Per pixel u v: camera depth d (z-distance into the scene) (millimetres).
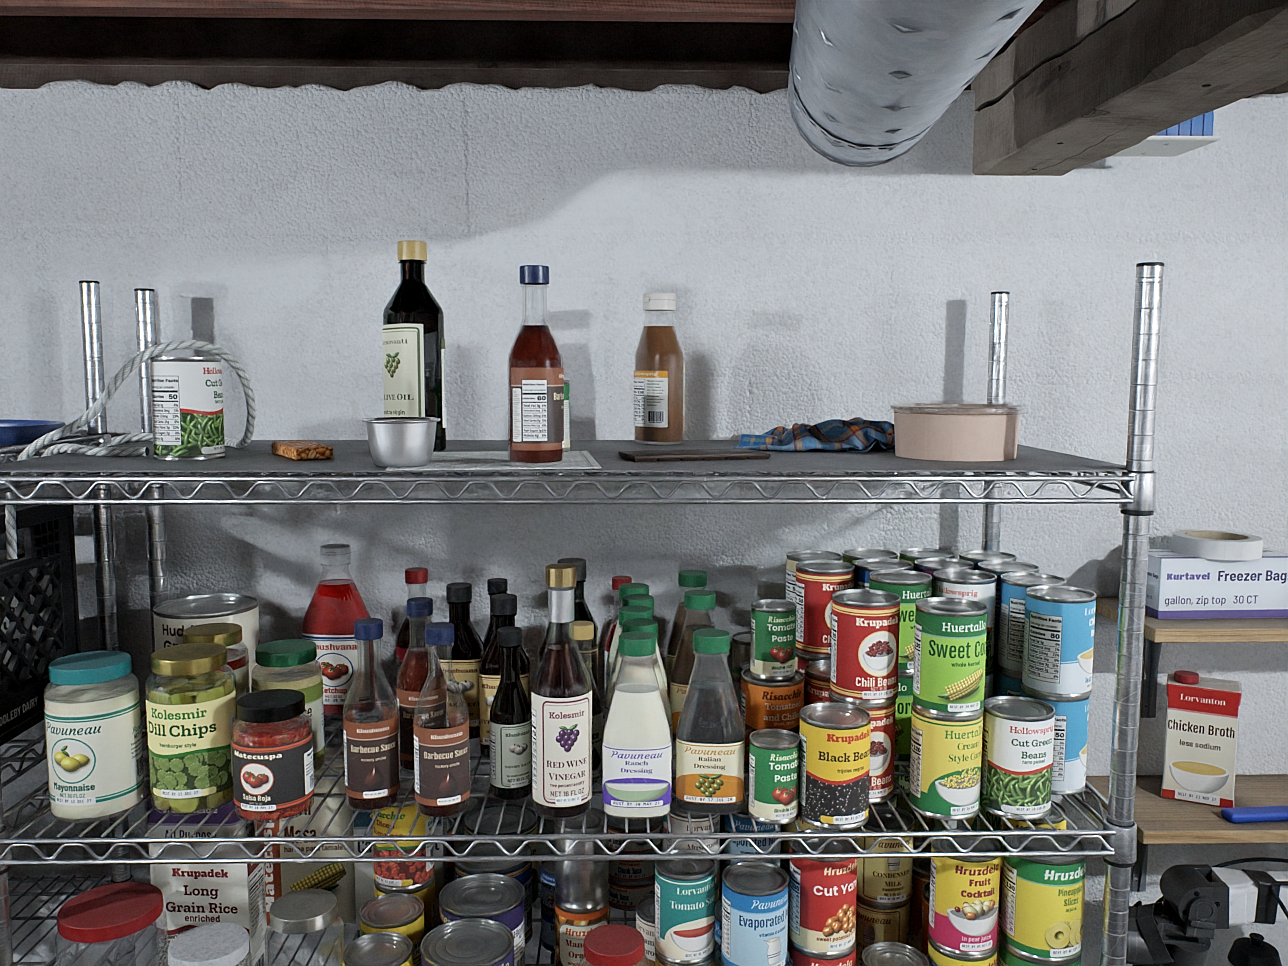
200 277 1536
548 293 1549
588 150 1528
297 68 1525
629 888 1487
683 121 1527
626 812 1136
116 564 1579
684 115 1526
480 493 1579
